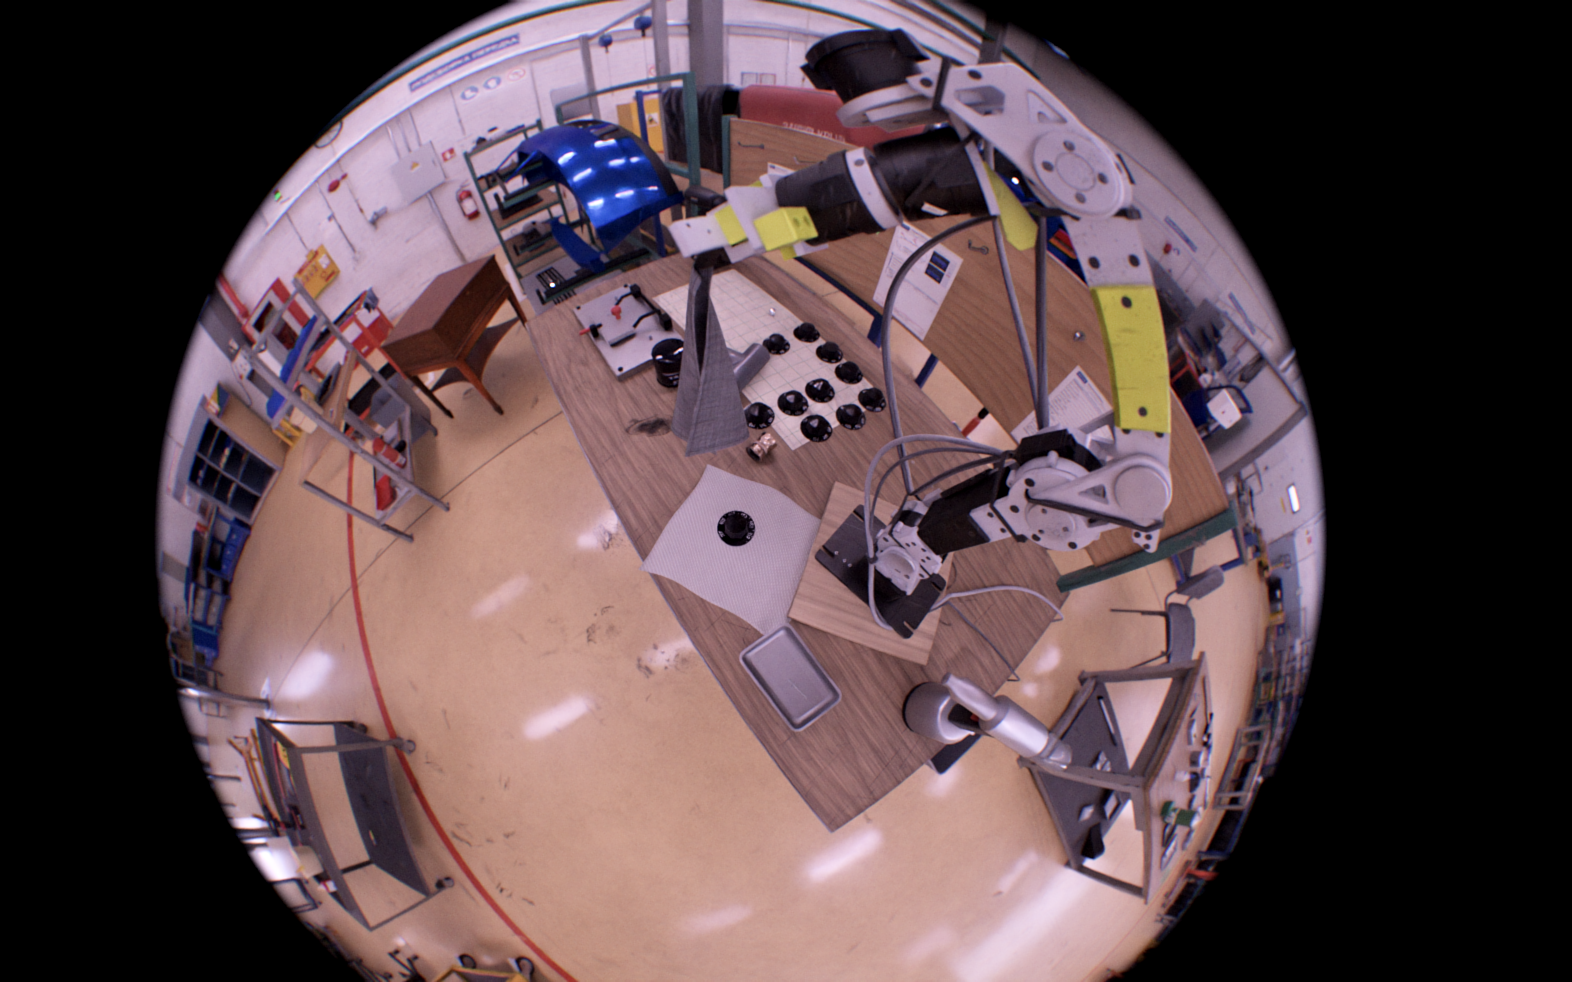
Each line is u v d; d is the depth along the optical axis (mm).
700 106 709
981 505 274
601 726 1278
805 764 492
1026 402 467
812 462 649
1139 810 463
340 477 1656
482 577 1455
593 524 1540
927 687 489
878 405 686
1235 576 1411
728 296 801
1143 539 142
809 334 736
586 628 1401
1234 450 624
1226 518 156
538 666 1343
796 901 1019
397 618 1367
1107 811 868
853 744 501
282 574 1377
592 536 1523
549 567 1477
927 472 648
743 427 442
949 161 83
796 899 1023
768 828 1152
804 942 920
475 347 1578
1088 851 761
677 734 1279
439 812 1049
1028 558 596
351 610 1355
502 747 1216
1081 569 513
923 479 643
